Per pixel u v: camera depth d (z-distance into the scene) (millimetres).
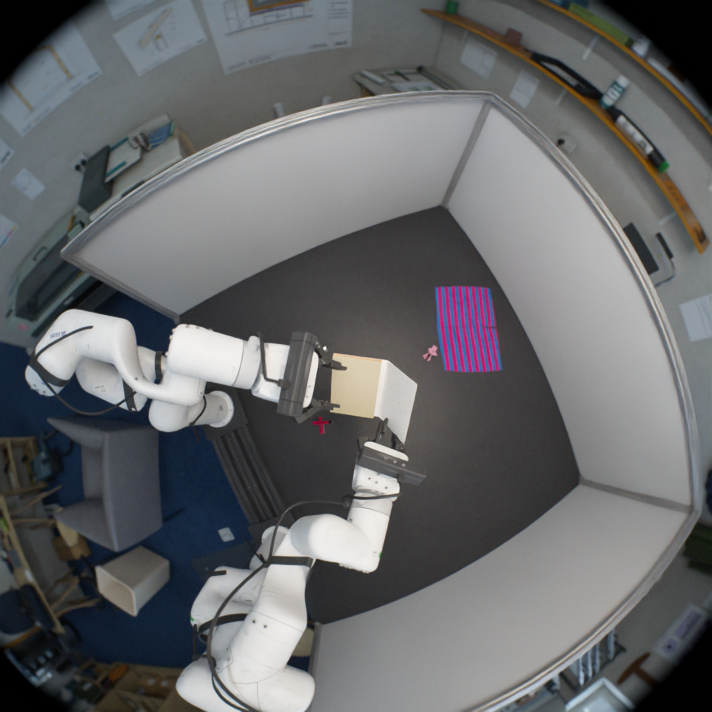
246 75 908
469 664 365
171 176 403
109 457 952
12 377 1747
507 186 636
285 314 915
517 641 362
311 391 440
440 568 767
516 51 534
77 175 853
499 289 926
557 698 430
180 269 706
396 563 775
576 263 548
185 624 1389
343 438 848
